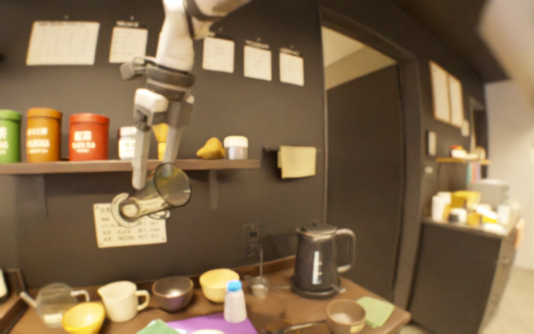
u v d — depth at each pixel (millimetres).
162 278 668
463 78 1749
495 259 918
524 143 1824
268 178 818
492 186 1391
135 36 586
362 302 589
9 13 399
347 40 1736
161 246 665
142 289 627
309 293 644
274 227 841
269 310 595
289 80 833
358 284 1764
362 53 1855
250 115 775
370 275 1653
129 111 603
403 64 1363
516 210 1312
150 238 639
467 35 1322
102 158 439
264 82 791
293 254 887
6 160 336
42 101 486
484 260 962
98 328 420
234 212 768
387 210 1530
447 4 1054
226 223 757
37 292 479
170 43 242
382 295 1530
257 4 759
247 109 769
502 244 924
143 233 630
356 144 1792
